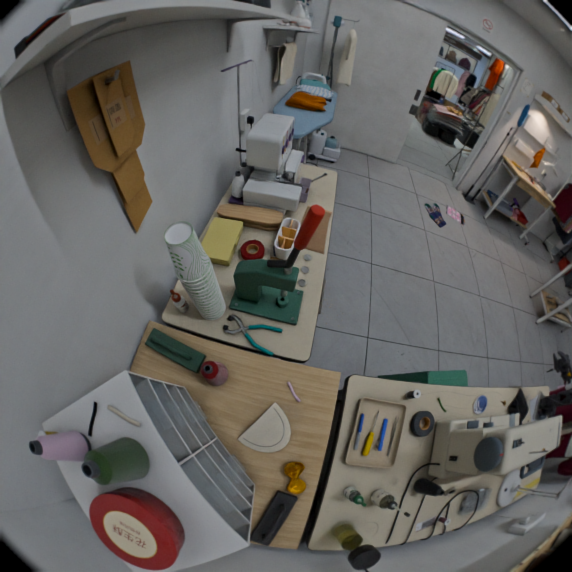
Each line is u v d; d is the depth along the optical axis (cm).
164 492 20.3
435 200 230.3
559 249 211.3
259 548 35.2
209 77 54.1
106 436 22.8
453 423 45.0
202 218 87.7
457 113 286.0
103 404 25.2
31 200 19.6
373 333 145.7
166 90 40.2
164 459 23.0
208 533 17.7
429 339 145.4
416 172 257.2
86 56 15.6
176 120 49.9
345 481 44.6
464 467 32.3
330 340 141.7
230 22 43.8
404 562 23.8
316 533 36.0
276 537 35.0
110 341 47.1
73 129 22.4
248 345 61.9
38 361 24.4
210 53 47.4
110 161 31.3
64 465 17.7
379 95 188.6
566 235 167.1
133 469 17.9
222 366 53.9
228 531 18.3
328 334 143.6
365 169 241.4
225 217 80.1
